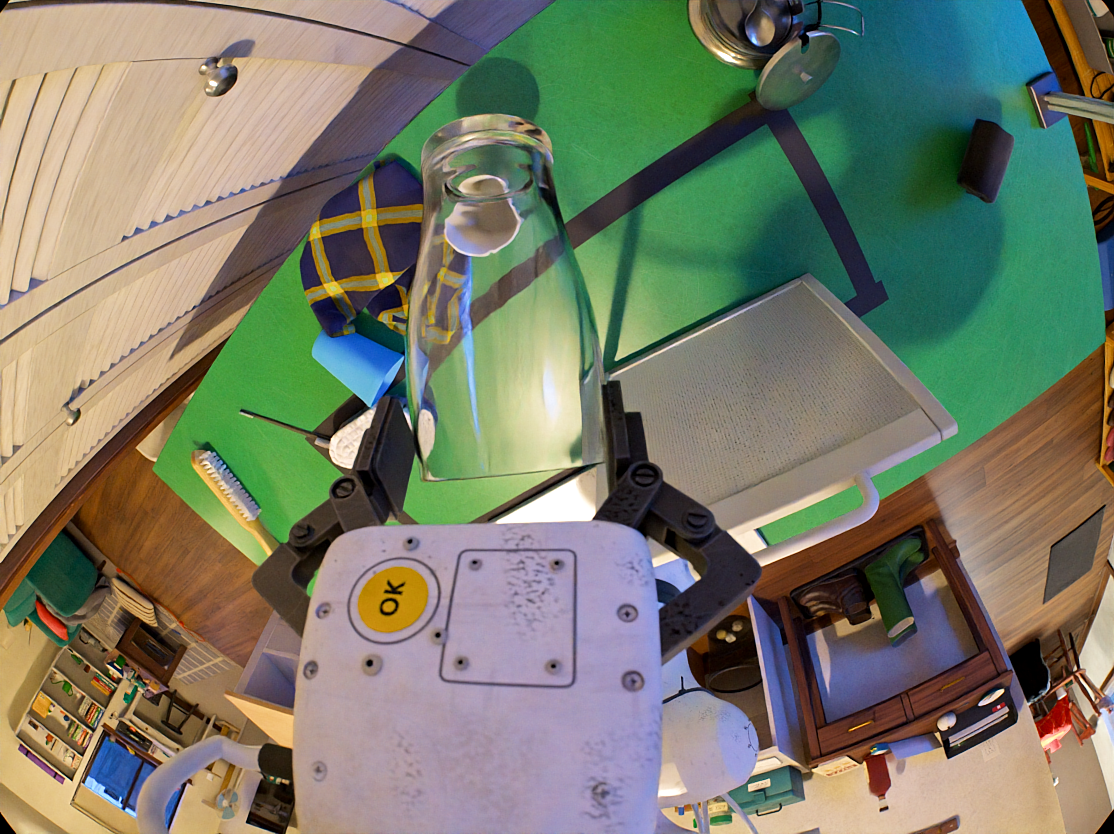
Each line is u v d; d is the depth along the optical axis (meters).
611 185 0.478
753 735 0.403
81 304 0.394
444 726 0.098
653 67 0.407
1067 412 1.366
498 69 0.420
